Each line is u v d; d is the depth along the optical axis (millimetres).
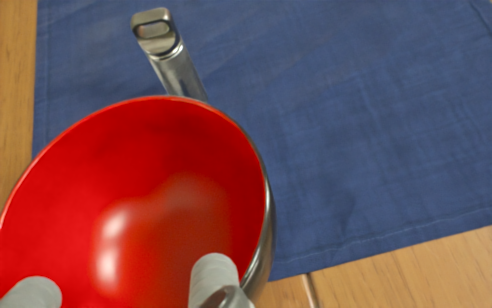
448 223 251
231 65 340
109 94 349
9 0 432
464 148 271
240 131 206
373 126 291
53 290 146
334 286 246
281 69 329
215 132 236
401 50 316
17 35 405
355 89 308
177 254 256
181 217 267
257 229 240
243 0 374
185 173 268
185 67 286
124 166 260
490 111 280
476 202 254
